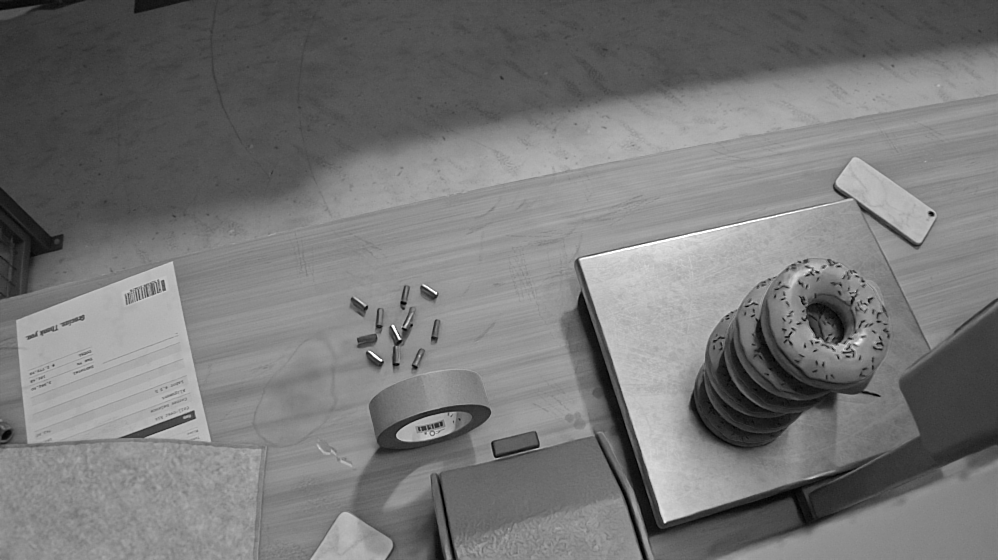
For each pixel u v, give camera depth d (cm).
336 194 196.6
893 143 93.5
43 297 82.9
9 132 208.8
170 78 217.1
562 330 81.1
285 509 72.2
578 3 230.4
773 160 91.8
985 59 223.8
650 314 75.9
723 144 92.8
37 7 235.0
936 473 73.4
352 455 74.8
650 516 72.0
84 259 187.9
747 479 68.0
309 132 206.4
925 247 86.1
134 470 73.4
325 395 77.7
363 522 70.9
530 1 230.7
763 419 63.7
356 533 70.4
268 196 196.5
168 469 73.5
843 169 90.6
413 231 86.8
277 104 211.3
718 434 68.2
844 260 78.8
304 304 82.5
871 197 88.5
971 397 31.3
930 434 35.0
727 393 61.5
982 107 97.0
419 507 72.4
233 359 79.5
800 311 52.3
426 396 65.6
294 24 226.7
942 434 34.0
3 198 167.9
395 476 73.8
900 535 17.7
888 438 69.6
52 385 77.7
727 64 218.9
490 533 52.5
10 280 185.0
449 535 55.3
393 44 221.9
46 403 76.8
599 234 86.6
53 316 81.7
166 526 70.8
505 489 56.3
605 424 76.3
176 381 78.2
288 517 71.8
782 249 79.4
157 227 192.3
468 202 88.6
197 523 71.0
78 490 72.2
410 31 224.5
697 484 67.9
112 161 202.7
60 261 187.6
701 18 228.0
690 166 91.2
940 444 34.3
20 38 228.0
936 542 17.6
